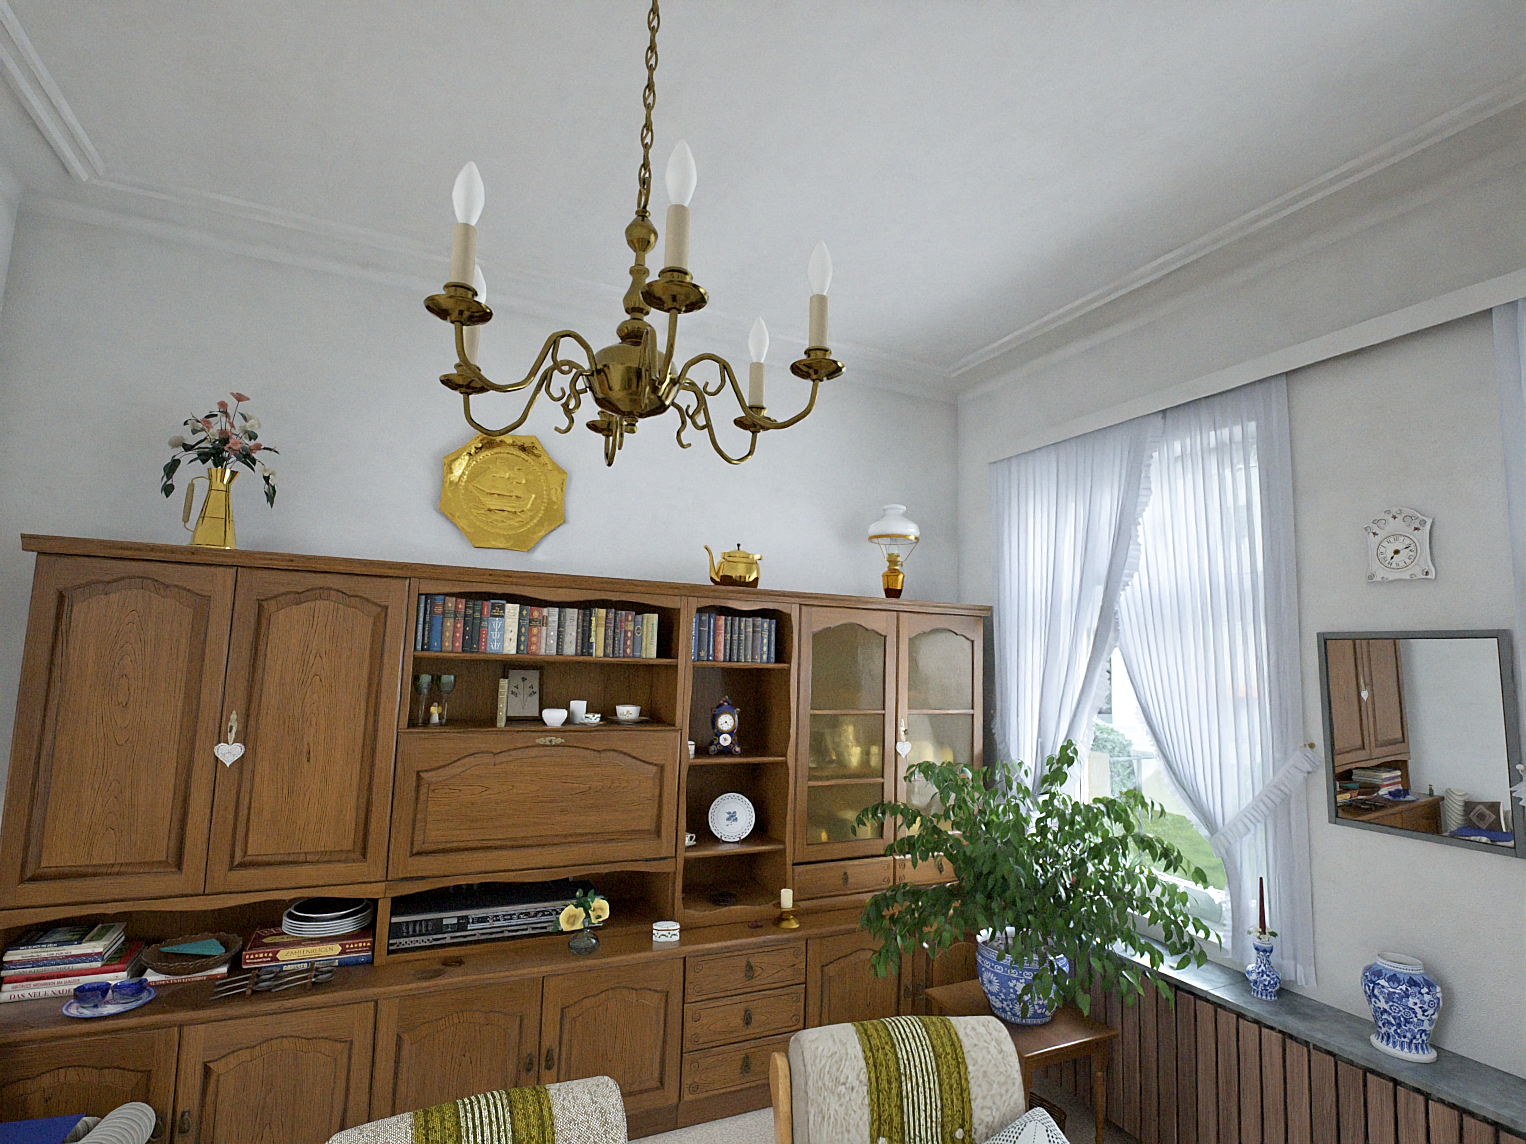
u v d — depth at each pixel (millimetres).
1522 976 2114
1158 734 3166
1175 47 1954
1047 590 3702
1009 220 2756
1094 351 3683
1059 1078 3199
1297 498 2779
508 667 3335
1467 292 2258
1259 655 2825
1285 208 2599
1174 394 3137
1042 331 3619
